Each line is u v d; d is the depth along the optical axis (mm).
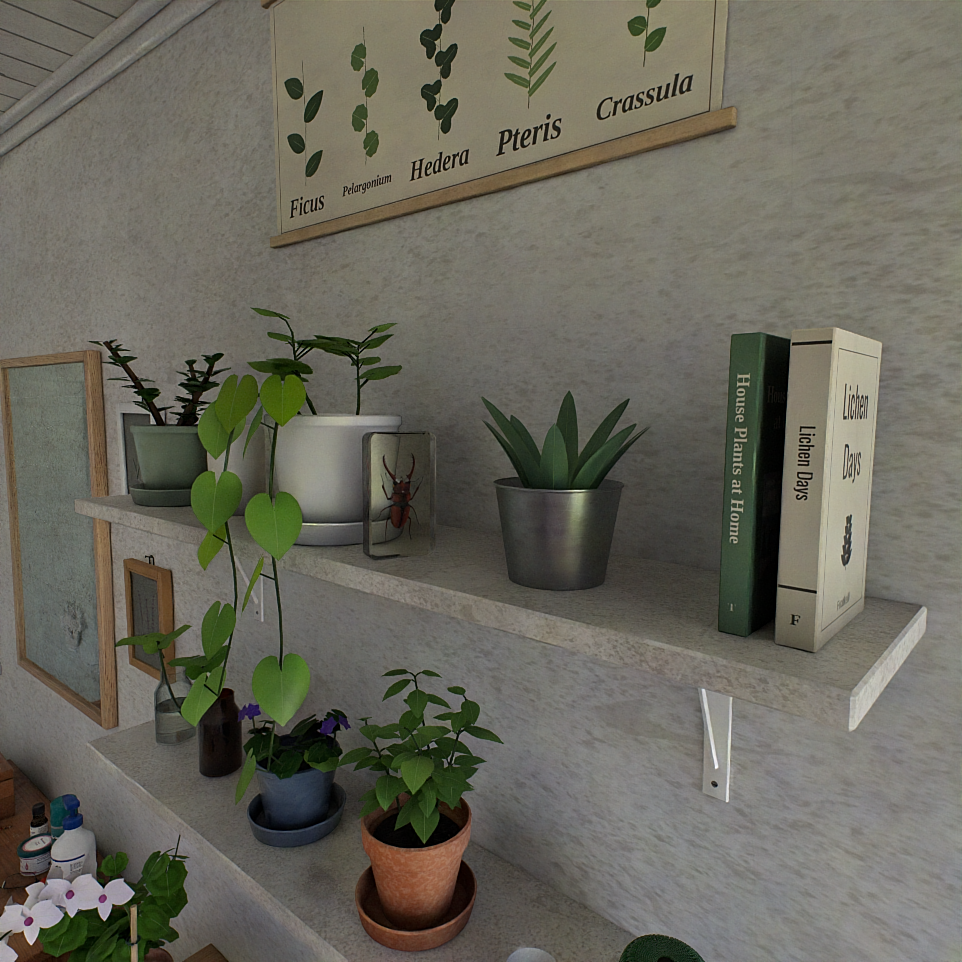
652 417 601
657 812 628
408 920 645
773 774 557
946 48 451
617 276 614
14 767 1870
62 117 1395
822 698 338
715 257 555
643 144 579
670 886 626
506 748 743
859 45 482
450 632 787
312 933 654
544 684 702
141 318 1245
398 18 762
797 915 554
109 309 1330
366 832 645
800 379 374
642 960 534
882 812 508
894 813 503
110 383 1355
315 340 674
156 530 814
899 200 472
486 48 686
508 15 666
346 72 825
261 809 835
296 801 776
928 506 474
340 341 742
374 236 821
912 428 476
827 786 531
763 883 570
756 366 389
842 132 492
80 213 1380
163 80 1121
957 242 453
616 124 600
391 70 776
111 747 1000
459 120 716
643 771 634
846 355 382
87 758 1583
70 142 1381
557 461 494
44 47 1224
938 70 455
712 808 593
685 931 620
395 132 779
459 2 705
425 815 616
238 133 993
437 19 725
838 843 529
